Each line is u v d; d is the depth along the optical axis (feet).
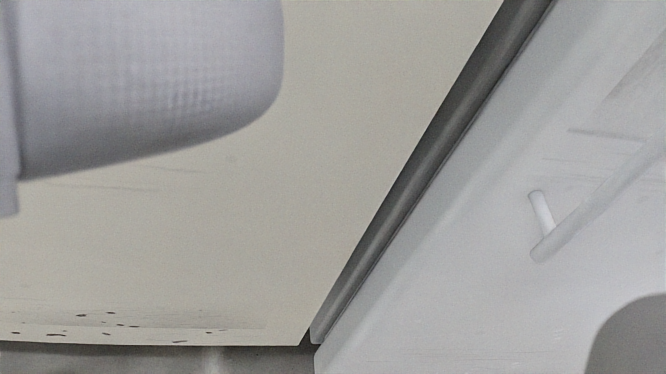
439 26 0.892
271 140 1.076
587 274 1.590
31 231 1.249
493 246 1.390
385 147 1.130
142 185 1.152
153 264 1.424
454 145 1.364
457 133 1.342
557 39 0.956
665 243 1.483
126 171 1.110
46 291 1.489
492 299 1.668
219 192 1.199
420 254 1.424
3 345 2.174
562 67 0.942
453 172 1.276
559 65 0.947
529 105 1.021
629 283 1.683
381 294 1.649
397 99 1.018
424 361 2.094
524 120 1.037
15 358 2.157
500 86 1.122
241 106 0.173
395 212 1.615
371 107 1.029
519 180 1.160
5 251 1.307
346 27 0.874
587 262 1.523
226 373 2.364
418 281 1.516
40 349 2.209
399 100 1.021
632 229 1.393
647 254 1.527
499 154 1.109
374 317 1.722
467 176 1.212
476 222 1.285
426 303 1.645
